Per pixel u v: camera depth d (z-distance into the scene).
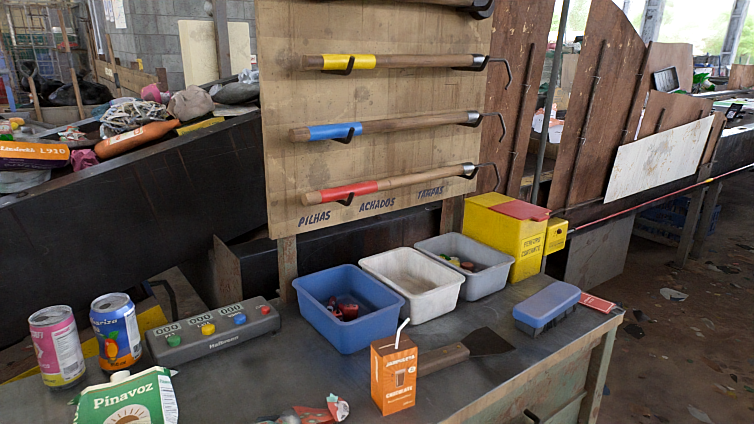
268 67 0.811
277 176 0.881
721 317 2.579
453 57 0.961
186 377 0.777
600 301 1.025
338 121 0.926
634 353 2.261
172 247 1.279
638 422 1.850
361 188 0.914
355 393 0.748
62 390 0.745
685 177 2.706
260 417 0.680
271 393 0.745
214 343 0.831
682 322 2.523
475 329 0.921
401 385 0.701
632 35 1.813
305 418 0.679
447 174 1.047
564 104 3.933
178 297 2.664
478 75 1.121
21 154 1.164
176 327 0.850
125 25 5.248
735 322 2.536
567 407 1.017
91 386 0.698
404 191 1.086
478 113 1.052
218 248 1.295
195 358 0.818
